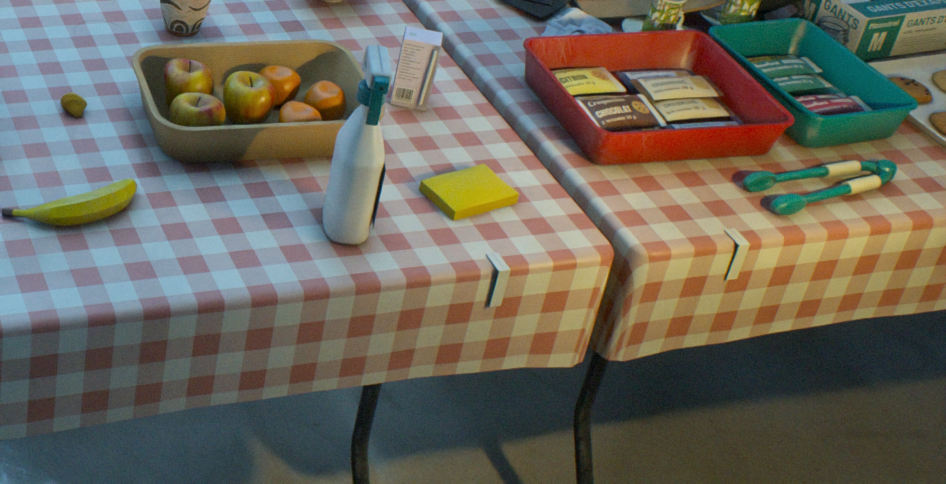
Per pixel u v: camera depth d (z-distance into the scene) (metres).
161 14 2.247
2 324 1.650
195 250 1.780
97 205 1.795
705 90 2.108
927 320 2.954
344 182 1.759
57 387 1.711
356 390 2.683
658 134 1.953
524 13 2.324
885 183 1.978
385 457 2.551
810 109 2.090
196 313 1.704
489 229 1.853
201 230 1.813
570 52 2.156
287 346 1.768
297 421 2.608
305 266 1.769
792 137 2.064
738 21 2.278
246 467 2.511
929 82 2.222
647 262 1.843
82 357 1.696
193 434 2.566
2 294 1.691
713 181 1.973
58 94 2.045
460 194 1.876
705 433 2.649
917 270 1.978
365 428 2.184
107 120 1.999
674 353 2.822
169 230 1.809
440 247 1.816
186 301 1.702
